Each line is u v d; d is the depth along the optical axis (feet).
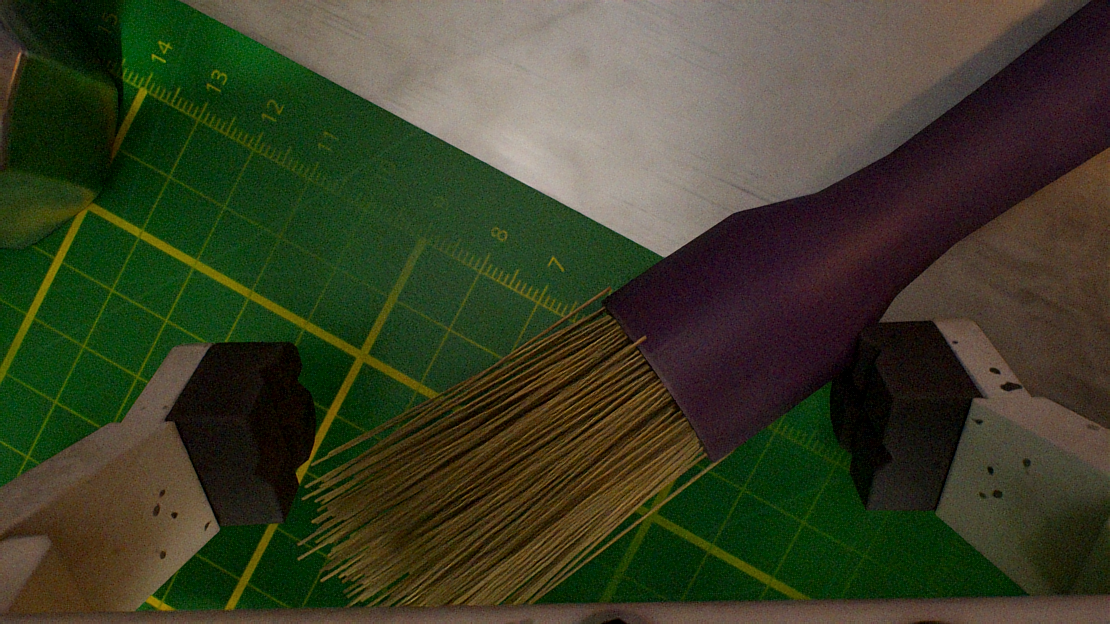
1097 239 0.379
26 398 0.410
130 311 0.406
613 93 0.395
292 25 0.407
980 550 0.295
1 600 0.223
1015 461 0.268
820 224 0.311
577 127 0.397
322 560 0.400
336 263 0.397
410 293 0.395
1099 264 0.379
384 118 0.395
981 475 0.283
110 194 0.406
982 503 0.287
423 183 0.394
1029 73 0.319
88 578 0.275
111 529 0.278
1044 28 0.380
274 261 0.400
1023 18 0.380
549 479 0.294
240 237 0.401
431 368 0.395
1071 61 0.314
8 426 0.411
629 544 0.389
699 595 0.387
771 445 0.383
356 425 0.398
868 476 0.307
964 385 0.283
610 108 0.395
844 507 0.381
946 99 0.384
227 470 0.306
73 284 0.408
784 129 0.389
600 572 0.390
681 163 0.393
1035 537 0.271
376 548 0.300
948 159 0.315
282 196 0.399
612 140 0.396
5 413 0.411
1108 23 0.315
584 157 0.397
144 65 0.403
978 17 0.382
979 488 0.286
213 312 0.402
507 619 0.183
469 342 0.393
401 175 0.394
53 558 0.240
